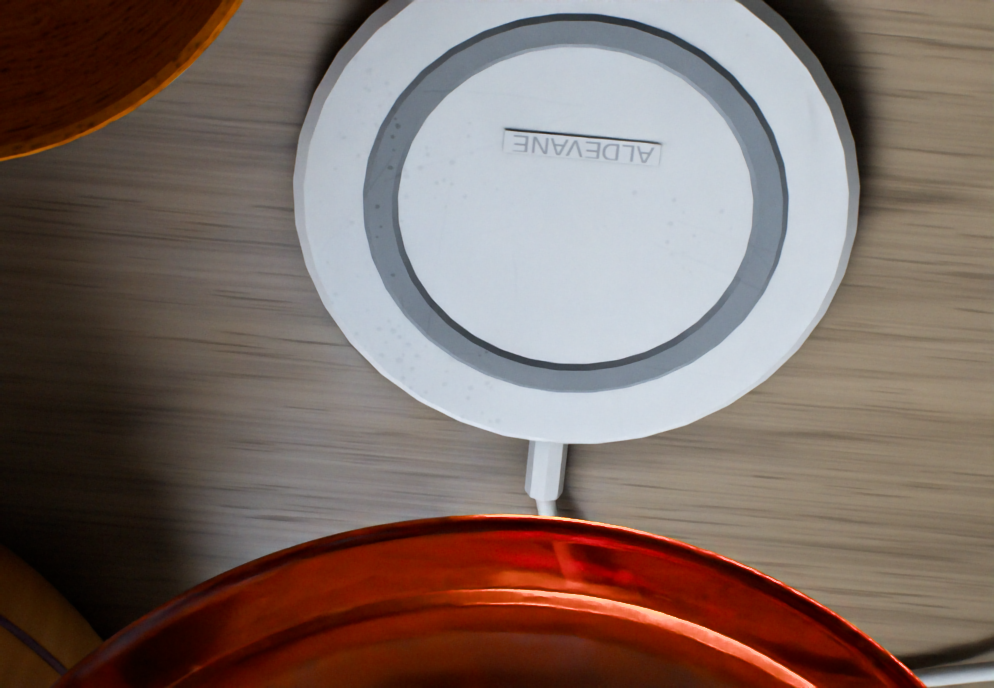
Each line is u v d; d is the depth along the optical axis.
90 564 0.478
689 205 0.423
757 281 0.429
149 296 0.447
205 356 0.453
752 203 0.423
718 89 0.411
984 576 0.472
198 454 0.464
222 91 0.425
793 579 0.474
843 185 0.420
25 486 0.469
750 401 0.454
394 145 0.418
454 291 0.434
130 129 0.430
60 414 0.460
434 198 0.424
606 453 0.461
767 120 0.414
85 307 0.448
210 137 0.430
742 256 0.428
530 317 0.436
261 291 0.445
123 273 0.444
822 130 0.415
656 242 0.427
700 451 0.460
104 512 0.471
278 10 0.417
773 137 0.416
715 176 0.420
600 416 0.446
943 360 0.448
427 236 0.428
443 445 0.461
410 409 0.457
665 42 0.407
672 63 0.409
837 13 0.414
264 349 0.452
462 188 0.423
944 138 0.425
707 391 0.442
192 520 0.472
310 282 0.444
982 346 0.446
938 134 0.425
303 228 0.429
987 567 0.471
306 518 0.471
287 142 0.430
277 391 0.456
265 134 0.429
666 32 0.407
